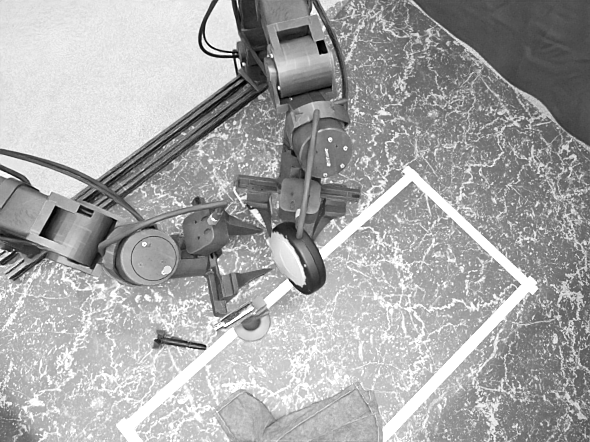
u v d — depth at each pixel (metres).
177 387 0.806
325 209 0.612
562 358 0.832
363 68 1.014
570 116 0.940
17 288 0.855
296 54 0.491
